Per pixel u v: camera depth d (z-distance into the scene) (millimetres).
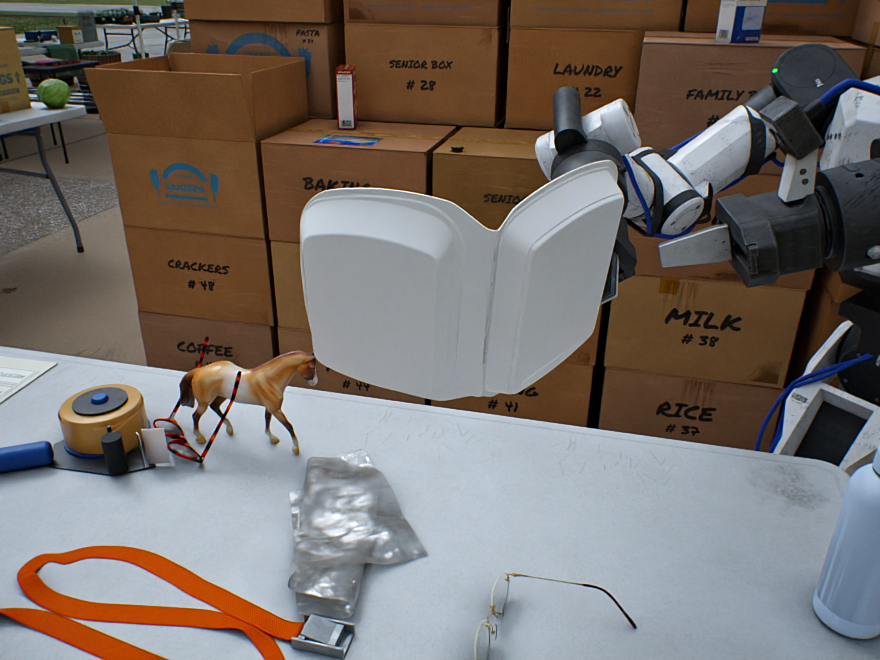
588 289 724
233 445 1076
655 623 787
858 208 591
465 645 759
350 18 2401
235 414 1152
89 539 895
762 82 1797
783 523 934
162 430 1007
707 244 653
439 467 1033
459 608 803
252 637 759
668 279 2061
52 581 833
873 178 594
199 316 2505
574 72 2292
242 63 2512
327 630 757
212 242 2370
